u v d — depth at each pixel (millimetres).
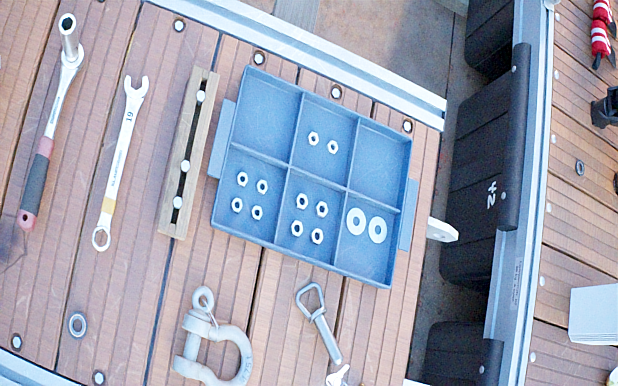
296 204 847
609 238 1268
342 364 848
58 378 707
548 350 1157
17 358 689
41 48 757
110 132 778
